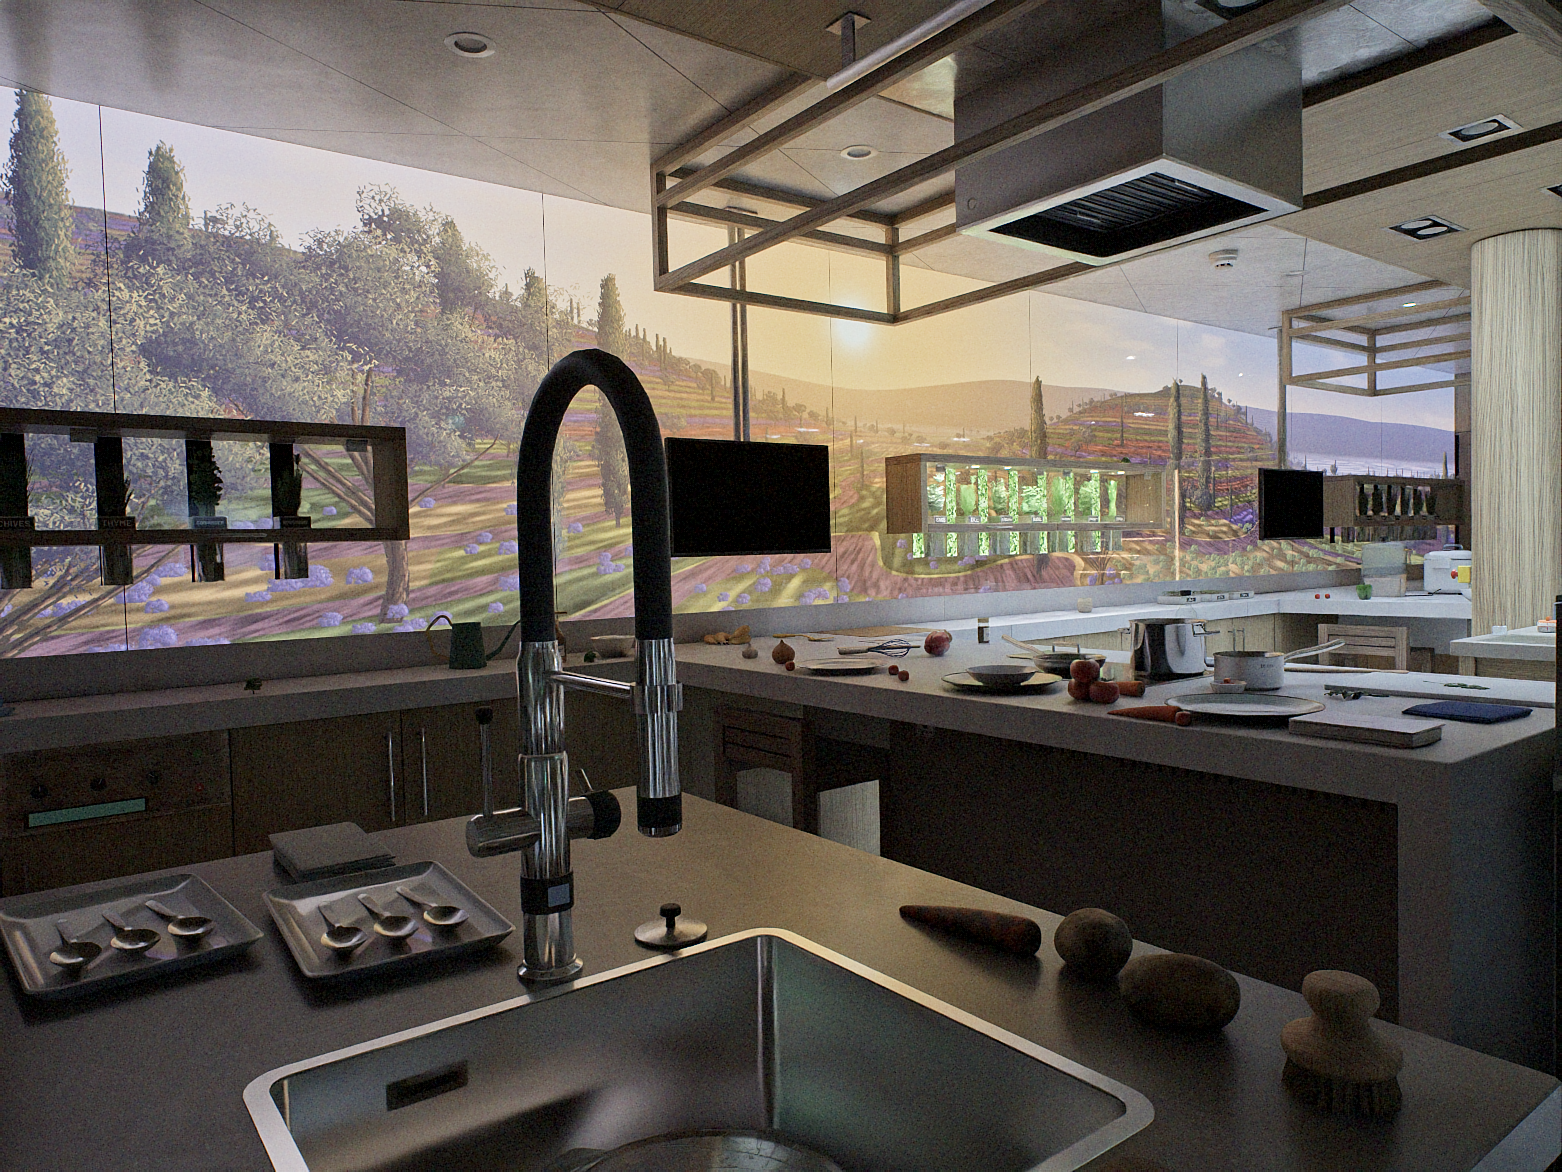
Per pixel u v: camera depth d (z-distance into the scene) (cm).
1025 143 259.7
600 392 387.6
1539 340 410.8
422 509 348.6
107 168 293.9
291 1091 76.6
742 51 247.7
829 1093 96.0
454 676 316.3
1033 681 263.8
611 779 347.8
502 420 364.9
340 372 332.3
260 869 128.5
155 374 301.7
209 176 309.2
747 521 395.9
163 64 269.7
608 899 113.9
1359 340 694.3
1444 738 181.1
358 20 250.2
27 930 107.2
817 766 305.5
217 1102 73.0
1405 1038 77.8
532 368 371.3
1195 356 624.9
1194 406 625.1
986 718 238.5
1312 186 353.9
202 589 309.8
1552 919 190.0
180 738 271.8
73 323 289.7
